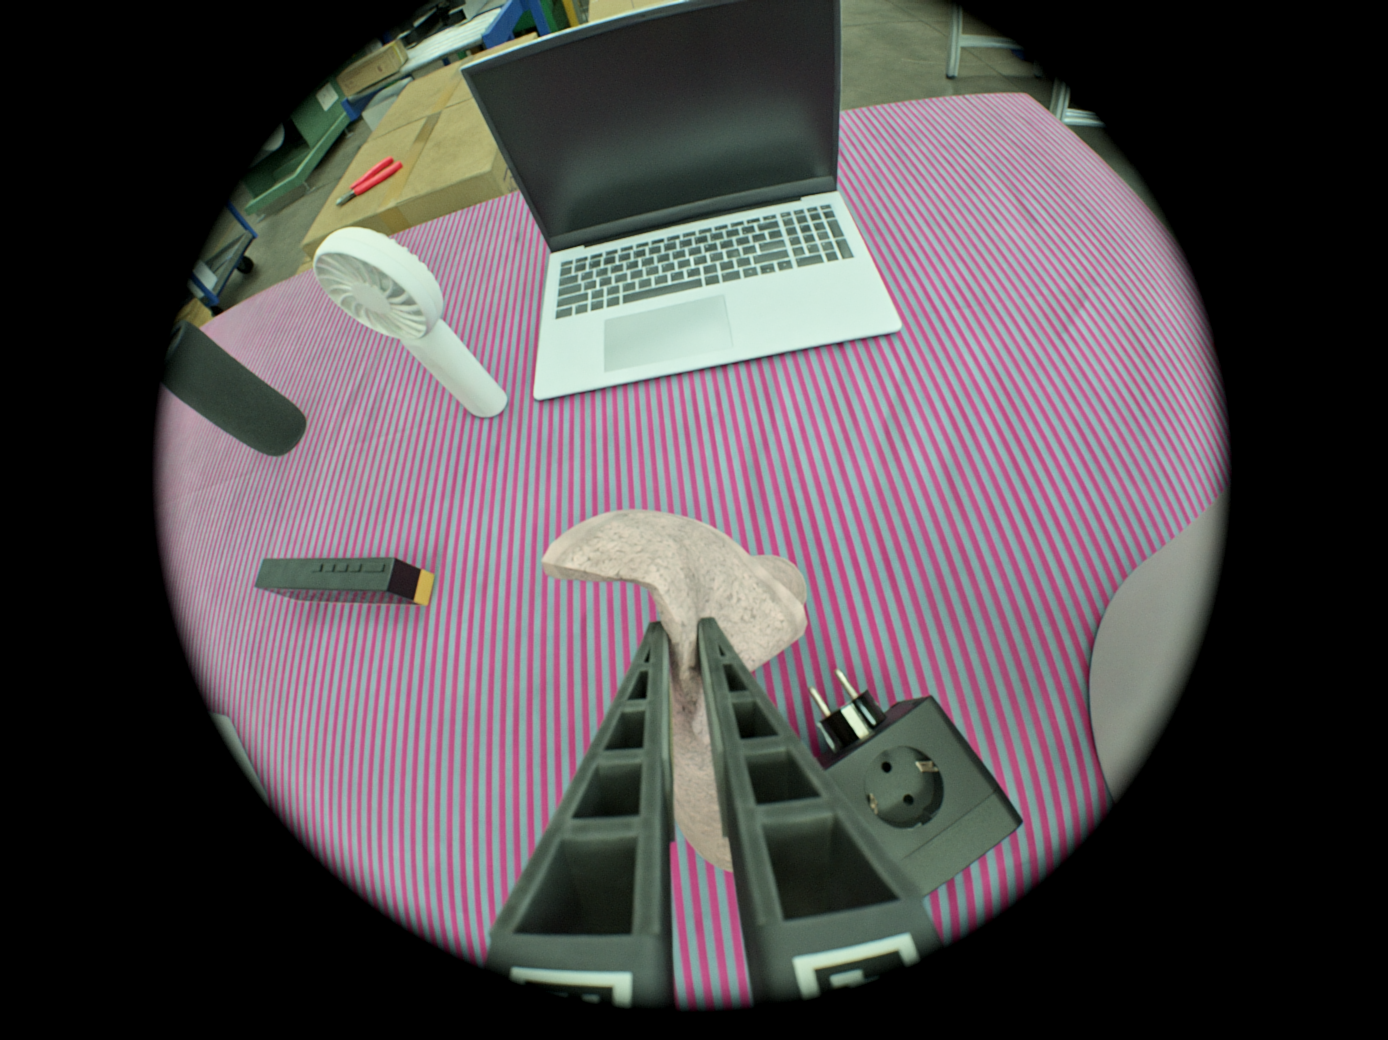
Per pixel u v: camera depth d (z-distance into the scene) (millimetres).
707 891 261
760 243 505
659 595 119
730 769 69
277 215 2878
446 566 404
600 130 451
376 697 358
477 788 313
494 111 420
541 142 454
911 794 219
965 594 315
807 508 366
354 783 327
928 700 224
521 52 375
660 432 427
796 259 483
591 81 408
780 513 369
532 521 408
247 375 454
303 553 443
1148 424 340
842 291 450
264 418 474
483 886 280
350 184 1009
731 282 484
